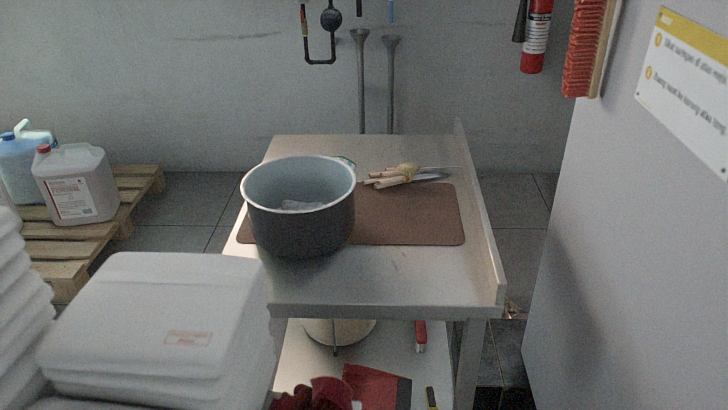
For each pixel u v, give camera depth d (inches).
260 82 112.84
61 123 120.61
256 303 30.94
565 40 104.95
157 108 117.39
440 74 110.05
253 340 31.27
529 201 111.84
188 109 117.19
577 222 47.08
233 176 123.83
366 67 109.91
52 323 29.88
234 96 114.93
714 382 27.22
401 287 41.16
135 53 110.45
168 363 25.48
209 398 26.04
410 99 113.49
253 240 46.69
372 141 63.58
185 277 30.45
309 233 42.11
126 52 110.41
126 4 104.83
